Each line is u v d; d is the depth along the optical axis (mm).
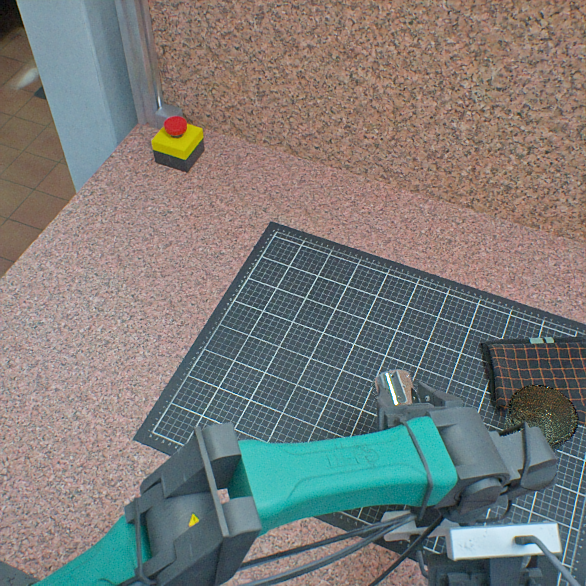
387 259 1199
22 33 3123
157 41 1283
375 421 1019
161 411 1026
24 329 1113
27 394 1044
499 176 1195
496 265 1196
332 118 1250
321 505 586
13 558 904
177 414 1024
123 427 1014
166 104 1386
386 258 1203
